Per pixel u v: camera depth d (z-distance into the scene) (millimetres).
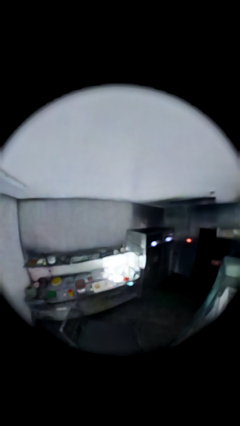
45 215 1382
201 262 2903
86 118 196
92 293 1228
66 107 119
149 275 1820
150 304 1543
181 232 2599
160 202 2223
